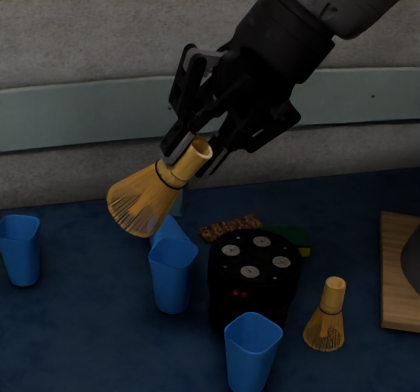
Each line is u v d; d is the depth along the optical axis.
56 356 0.890
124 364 0.889
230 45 0.537
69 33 1.079
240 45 0.529
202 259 1.093
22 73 1.094
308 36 0.511
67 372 0.867
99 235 1.130
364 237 1.166
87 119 1.162
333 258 1.111
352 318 0.988
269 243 0.935
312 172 1.380
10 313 0.953
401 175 1.360
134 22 1.101
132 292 1.017
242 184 1.314
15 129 1.132
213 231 1.132
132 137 1.206
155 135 1.217
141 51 1.134
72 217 1.169
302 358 0.914
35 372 0.861
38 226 0.973
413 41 1.270
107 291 1.015
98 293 1.009
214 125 1.239
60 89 1.116
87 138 1.182
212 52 0.535
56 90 1.115
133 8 1.087
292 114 0.594
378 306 1.013
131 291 1.019
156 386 0.858
